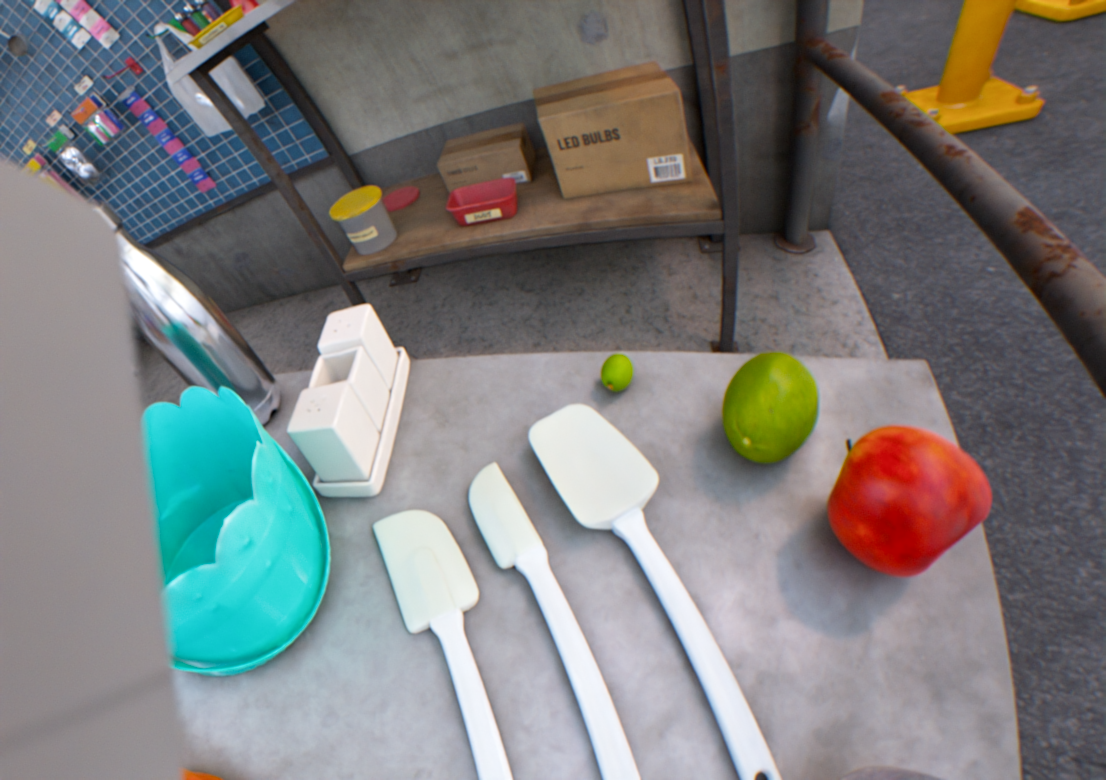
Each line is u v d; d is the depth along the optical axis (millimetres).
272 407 473
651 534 196
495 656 236
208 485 444
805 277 411
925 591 66
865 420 103
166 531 460
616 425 236
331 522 371
